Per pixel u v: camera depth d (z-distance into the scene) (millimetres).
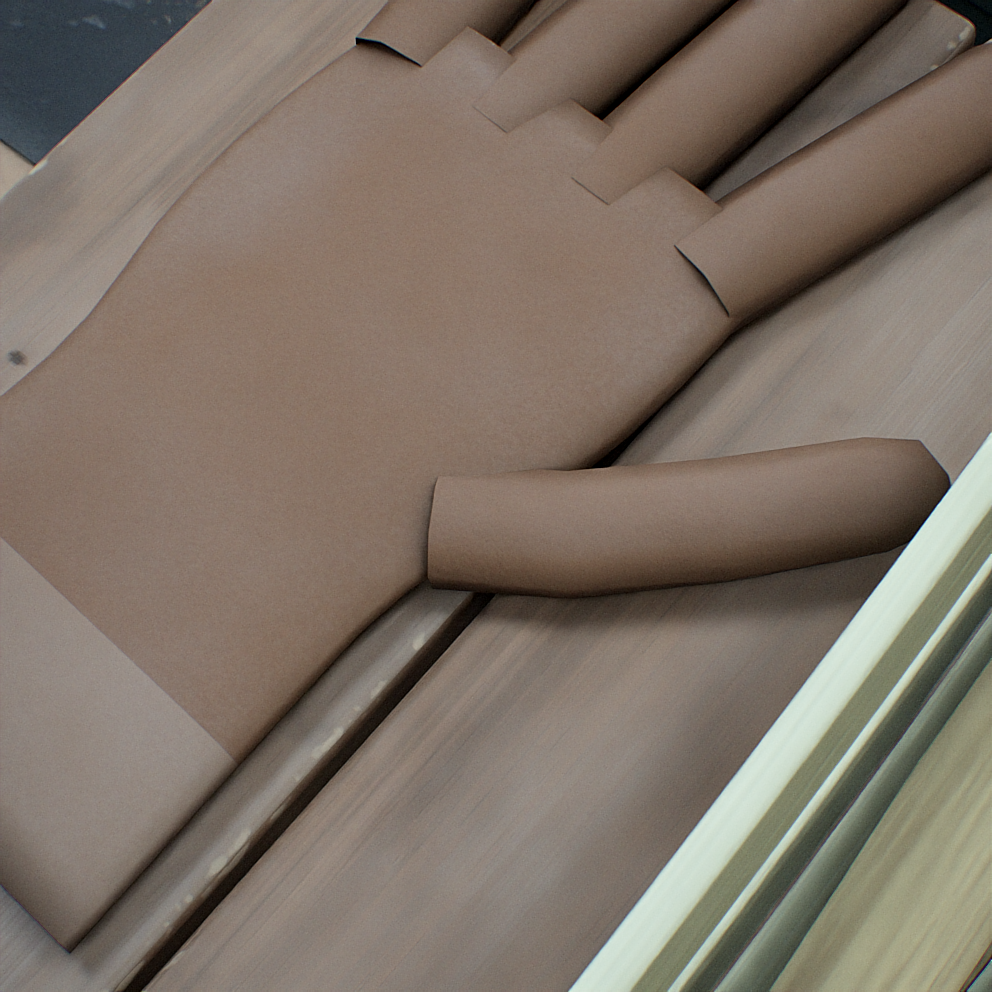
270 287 400
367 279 399
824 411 400
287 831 371
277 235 405
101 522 382
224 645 372
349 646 384
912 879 324
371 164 411
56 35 1317
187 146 430
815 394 402
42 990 360
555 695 379
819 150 410
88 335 401
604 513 376
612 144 410
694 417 401
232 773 375
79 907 356
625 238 401
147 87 437
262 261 403
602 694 379
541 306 395
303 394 390
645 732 376
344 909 364
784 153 425
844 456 378
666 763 373
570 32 421
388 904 364
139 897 366
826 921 322
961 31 436
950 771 331
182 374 394
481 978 358
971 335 406
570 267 399
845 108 429
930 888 324
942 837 327
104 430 390
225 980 360
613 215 403
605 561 374
